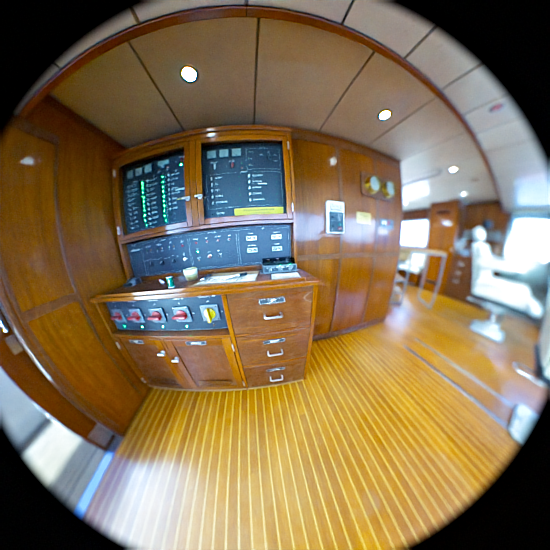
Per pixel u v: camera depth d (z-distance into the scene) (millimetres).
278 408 651
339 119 552
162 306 544
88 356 342
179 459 320
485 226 799
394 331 1142
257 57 212
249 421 574
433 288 1775
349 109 455
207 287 482
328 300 1134
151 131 486
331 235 965
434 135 381
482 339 533
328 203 857
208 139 532
